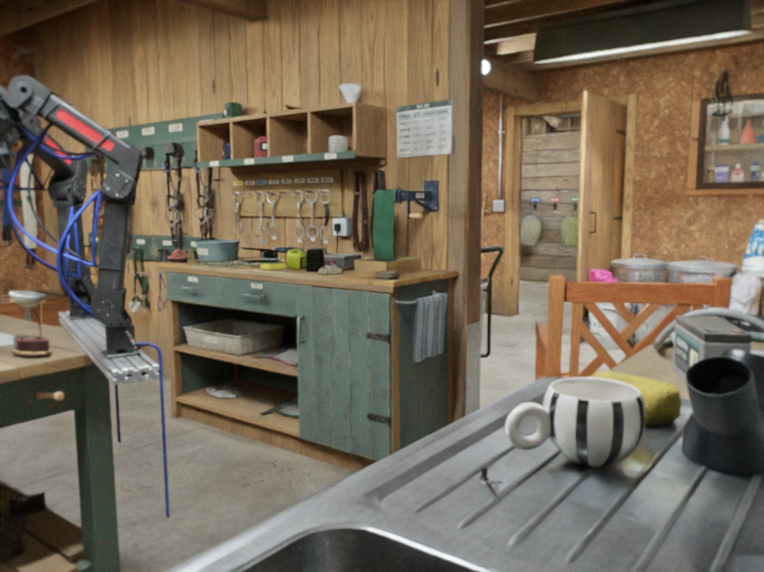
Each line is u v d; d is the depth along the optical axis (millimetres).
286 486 2687
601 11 4420
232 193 3707
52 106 1324
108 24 4406
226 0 3276
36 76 5077
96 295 1384
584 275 5318
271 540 499
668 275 5784
